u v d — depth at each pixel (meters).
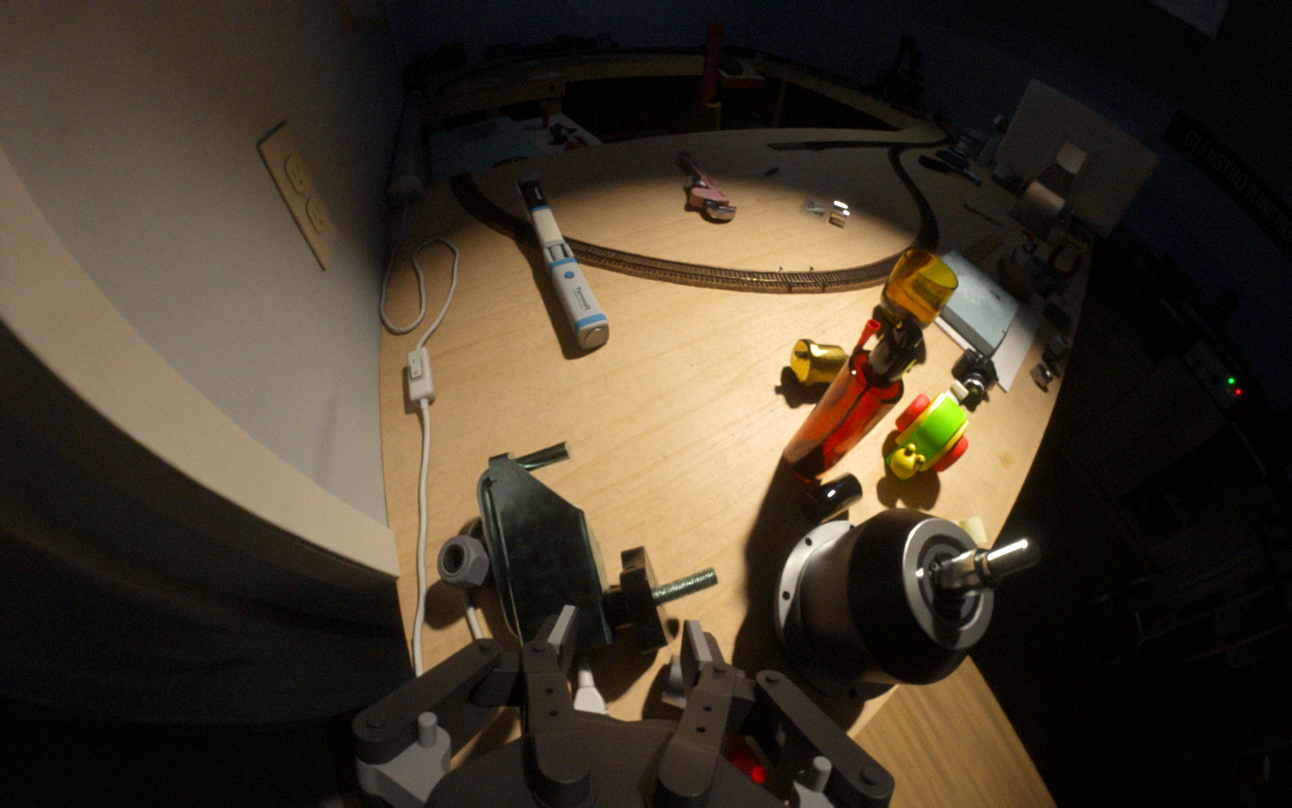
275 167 0.182
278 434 0.146
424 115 1.199
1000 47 1.275
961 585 0.099
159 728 0.229
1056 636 0.819
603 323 0.336
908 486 0.266
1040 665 0.770
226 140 0.130
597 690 0.174
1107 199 0.494
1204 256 0.596
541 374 0.332
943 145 1.200
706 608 0.214
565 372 0.334
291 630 0.176
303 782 0.506
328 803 0.524
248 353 0.136
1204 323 0.592
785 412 0.314
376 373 0.319
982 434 0.297
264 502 0.114
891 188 0.709
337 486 0.188
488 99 1.288
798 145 0.812
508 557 0.194
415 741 0.059
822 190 0.642
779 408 0.316
